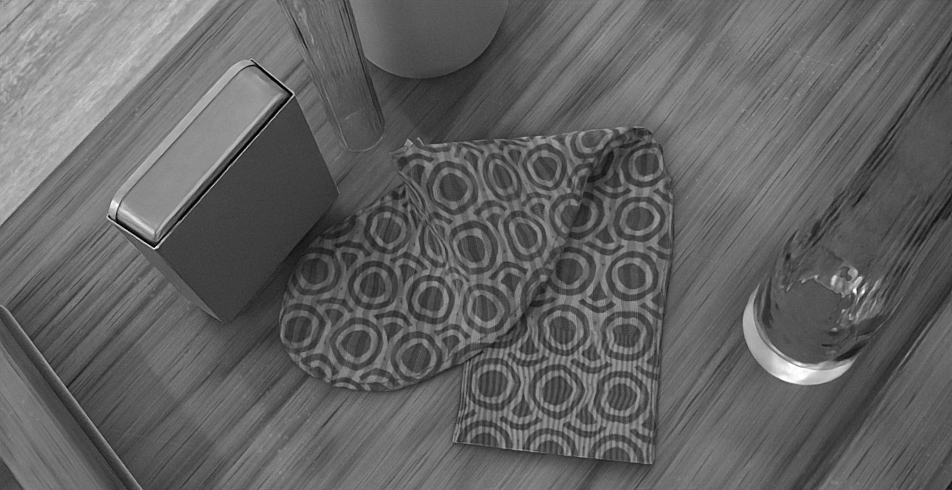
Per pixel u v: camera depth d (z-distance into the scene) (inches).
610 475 16.65
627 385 16.88
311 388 17.40
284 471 17.00
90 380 17.69
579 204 17.63
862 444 15.69
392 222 18.02
